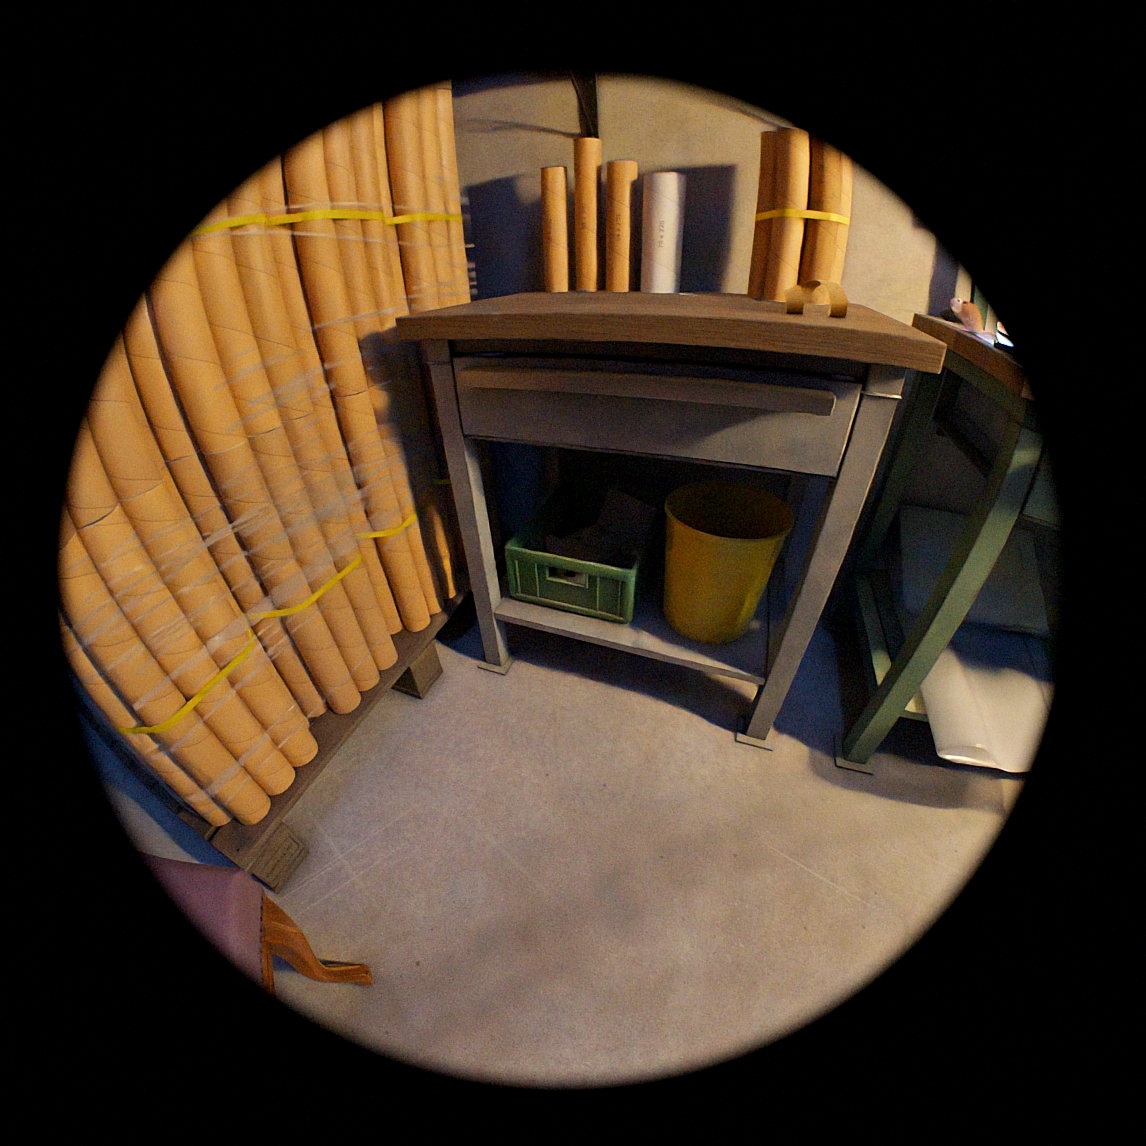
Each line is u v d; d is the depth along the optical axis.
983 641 0.870
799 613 0.721
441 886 0.724
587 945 0.647
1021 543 0.988
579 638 0.959
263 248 0.505
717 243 0.912
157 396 0.479
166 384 0.483
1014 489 0.488
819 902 0.668
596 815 0.823
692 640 0.923
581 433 0.681
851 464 0.562
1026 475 0.471
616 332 0.554
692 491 0.918
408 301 0.856
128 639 0.457
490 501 1.250
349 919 0.674
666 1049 0.518
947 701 0.756
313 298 0.632
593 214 0.849
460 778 0.892
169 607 0.504
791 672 0.796
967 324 0.610
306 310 0.650
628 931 0.661
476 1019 0.562
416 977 0.608
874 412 0.516
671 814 0.817
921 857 0.698
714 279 0.958
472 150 0.955
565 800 0.849
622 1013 0.566
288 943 0.404
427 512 0.996
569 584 0.950
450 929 0.668
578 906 0.695
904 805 0.785
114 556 0.427
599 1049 0.526
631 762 0.909
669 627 0.957
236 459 0.553
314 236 0.579
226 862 0.735
